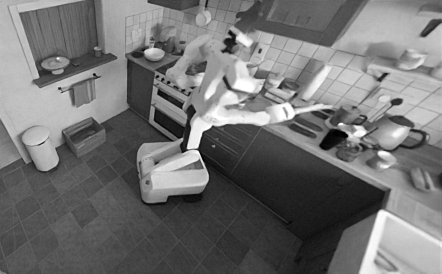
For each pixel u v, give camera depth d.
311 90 1.594
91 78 2.320
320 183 1.418
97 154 2.453
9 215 1.935
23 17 1.684
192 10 2.181
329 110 1.588
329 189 1.383
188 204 1.972
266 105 1.647
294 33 1.381
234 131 1.777
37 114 2.117
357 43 1.376
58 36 1.955
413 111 1.312
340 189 1.332
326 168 1.349
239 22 1.805
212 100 1.162
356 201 1.292
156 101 2.366
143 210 1.940
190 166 2.041
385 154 1.178
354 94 1.489
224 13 1.938
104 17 1.991
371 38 1.320
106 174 2.244
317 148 1.319
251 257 1.639
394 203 1.044
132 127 2.786
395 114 1.377
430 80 1.097
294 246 1.689
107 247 1.716
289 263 1.603
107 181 2.180
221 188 2.089
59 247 1.725
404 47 1.237
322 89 1.619
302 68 1.660
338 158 1.258
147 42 2.577
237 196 2.021
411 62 1.144
